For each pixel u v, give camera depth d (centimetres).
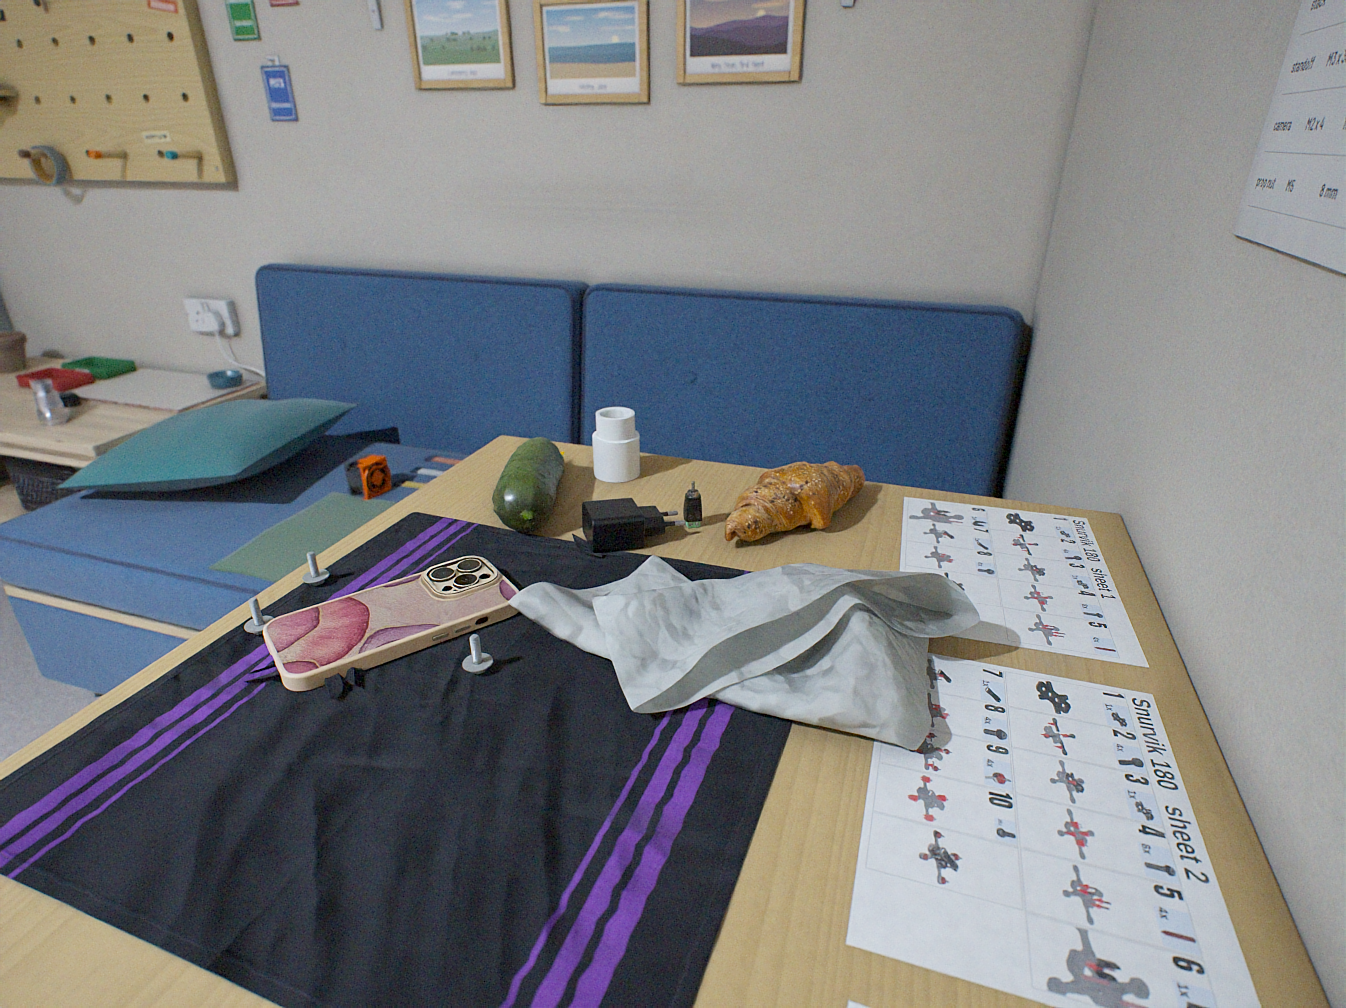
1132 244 75.4
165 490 141.9
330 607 50.1
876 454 146.1
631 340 155.5
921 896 32.4
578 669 46.1
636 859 34.0
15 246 219.5
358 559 58.0
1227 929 31.0
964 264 142.6
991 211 137.6
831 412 146.6
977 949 30.3
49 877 33.1
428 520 63.9
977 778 38.3
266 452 141.2
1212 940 30.6
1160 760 39.4
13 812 36.3
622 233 161.0
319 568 57.1
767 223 150.8
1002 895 32.4
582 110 153.2
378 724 41.7
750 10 136.1
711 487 70.2
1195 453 50.4
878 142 138.8
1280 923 31.3
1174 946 30.4
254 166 183.0
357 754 39.7
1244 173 49.1
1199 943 30.5
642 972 29.4
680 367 153.7
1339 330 34.9
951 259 142.9
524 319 161.7
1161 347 61.1
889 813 36.3
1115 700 43.6
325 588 54.3
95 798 37.1
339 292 174.5
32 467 198.7
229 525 135.7
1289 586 36.0
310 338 180.5
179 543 129.7
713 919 31.3
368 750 40.0
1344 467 32.9
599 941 30.5
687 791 37.5
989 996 28.7
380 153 171.1
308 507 141.9
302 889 32.6
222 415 147.7
